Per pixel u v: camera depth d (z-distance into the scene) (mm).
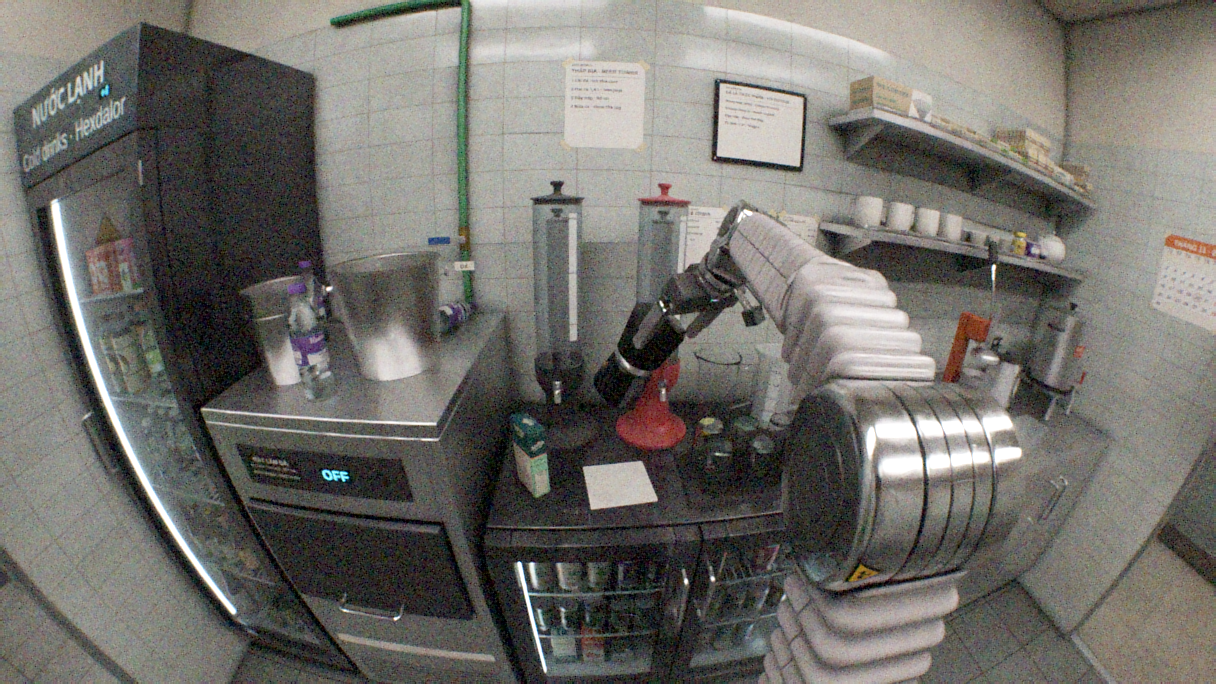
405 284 652
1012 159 875
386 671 898
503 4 813
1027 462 881
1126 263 841
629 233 1085
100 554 442
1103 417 964
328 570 670
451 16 807
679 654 957
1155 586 833
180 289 488
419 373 740
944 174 1079
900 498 128
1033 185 1001
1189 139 460
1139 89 594
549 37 864
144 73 292
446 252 1052
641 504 847
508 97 916
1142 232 746
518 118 940
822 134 1015
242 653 874
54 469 360
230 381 636
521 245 1069
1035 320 1357
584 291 1135
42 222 308
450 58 854
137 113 307
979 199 1119
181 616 664
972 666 959
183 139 430
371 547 645
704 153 1019
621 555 755
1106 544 835
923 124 831
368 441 581
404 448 591
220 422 541
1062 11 742
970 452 133
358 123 883
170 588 660
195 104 434
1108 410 941
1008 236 1185
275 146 716
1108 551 816
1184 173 514
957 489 127
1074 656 782
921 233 1025
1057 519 1057
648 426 1073
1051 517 1028
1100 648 744
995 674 886
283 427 557
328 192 941
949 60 921
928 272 1211
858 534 133
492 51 862
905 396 156
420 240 1031
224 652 789
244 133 598
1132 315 832
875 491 131
